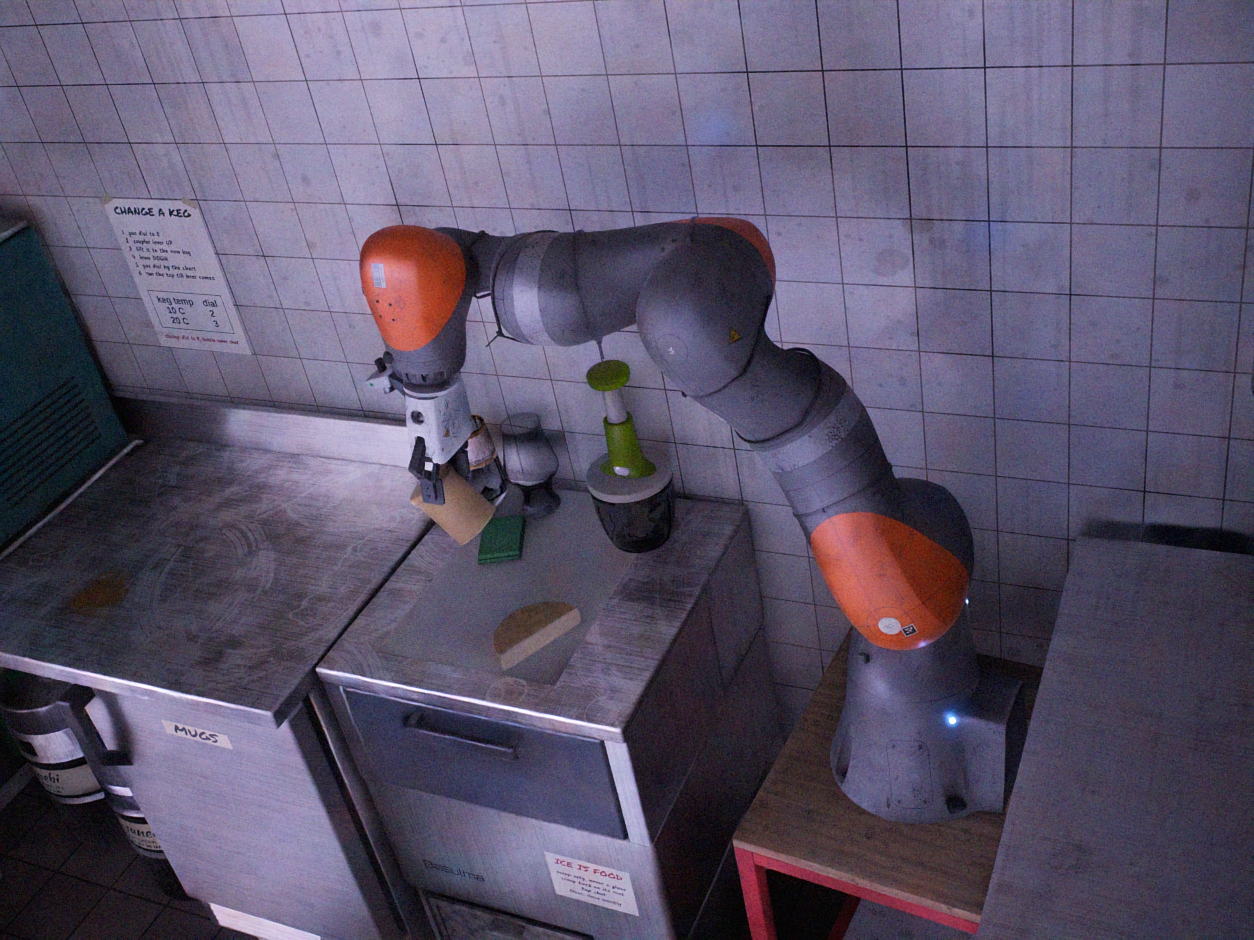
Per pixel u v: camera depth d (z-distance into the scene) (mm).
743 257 1480
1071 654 1669
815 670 2289
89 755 2136
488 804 1991
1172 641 1660
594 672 1859
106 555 2297
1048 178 1637
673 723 1924
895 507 1551
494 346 2155
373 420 2351
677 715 1935
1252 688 1577
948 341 1822
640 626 1923
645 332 1464
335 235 2154
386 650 1969
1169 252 1630
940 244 1744
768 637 2289
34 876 2792
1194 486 1800
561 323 1552
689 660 1958
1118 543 1826
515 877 2083
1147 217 1616
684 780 1986
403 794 2073
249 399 2470
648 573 2020
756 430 1527
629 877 1956
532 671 1880
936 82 1624
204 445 2556
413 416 1753
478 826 2040
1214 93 1506
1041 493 1903
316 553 2202
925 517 1582
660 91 1778
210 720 2018
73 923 2671
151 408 2565
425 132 1967
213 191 2205
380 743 2012
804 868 1758
